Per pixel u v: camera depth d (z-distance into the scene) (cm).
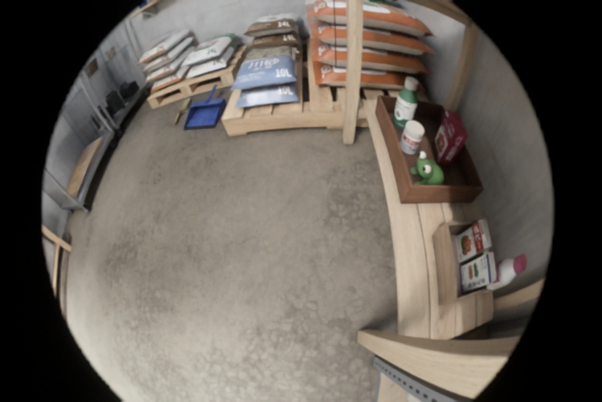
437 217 56.2
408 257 52.4
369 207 83.9
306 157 97.2
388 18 56.9
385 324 63.9
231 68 125.3
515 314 32.2
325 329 65.8
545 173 23.4
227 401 53.4
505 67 27.4
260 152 101.1
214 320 69.4
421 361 18.3
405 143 63.1
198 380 57.4
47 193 67.8
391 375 39.0
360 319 66.0
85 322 64.0
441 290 45.0
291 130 105.8
